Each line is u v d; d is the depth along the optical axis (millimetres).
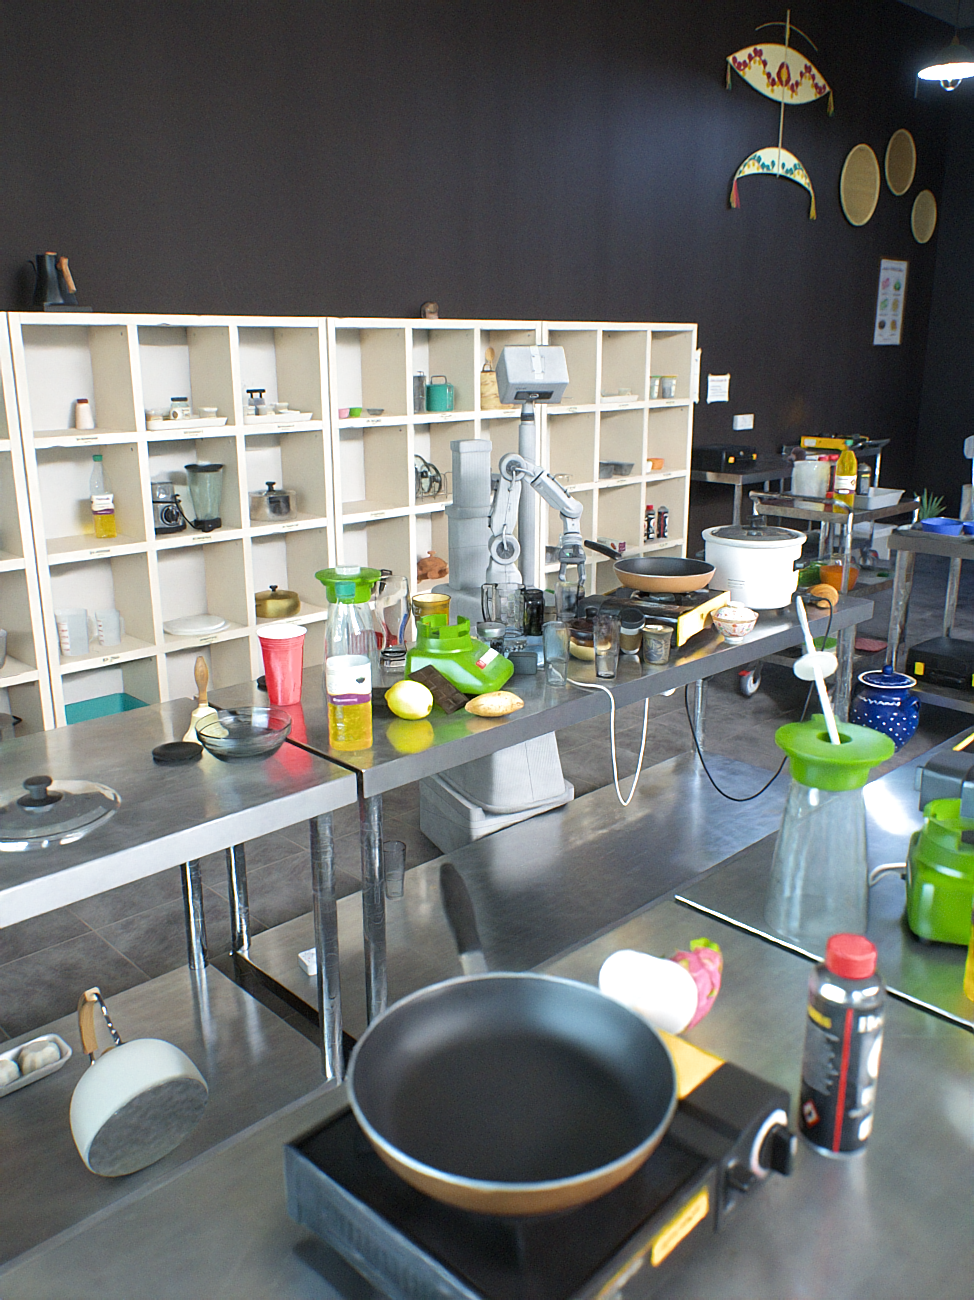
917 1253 878
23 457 3596
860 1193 940
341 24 4450
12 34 3609
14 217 3724
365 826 1954
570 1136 845
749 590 2873
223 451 4203
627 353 5793
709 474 6198
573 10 5316
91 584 4161
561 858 2859
